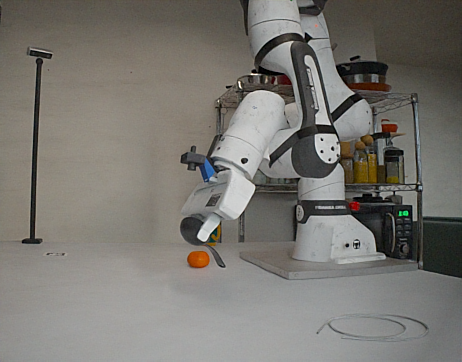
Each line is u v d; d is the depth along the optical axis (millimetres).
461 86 4023
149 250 1251
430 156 3890
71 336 470
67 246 1307
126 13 2071
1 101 1969
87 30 2044
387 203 1778
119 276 843
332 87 928
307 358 394
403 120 3902
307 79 736
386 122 3650
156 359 405
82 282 776
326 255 897
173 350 431
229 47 2099
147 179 1989
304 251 935
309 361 386
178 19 2091
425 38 3228
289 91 1793
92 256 1110
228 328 505
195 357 410
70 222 1935
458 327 431
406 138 3884
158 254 1168
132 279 814
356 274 806
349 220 926
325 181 932
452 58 3649
